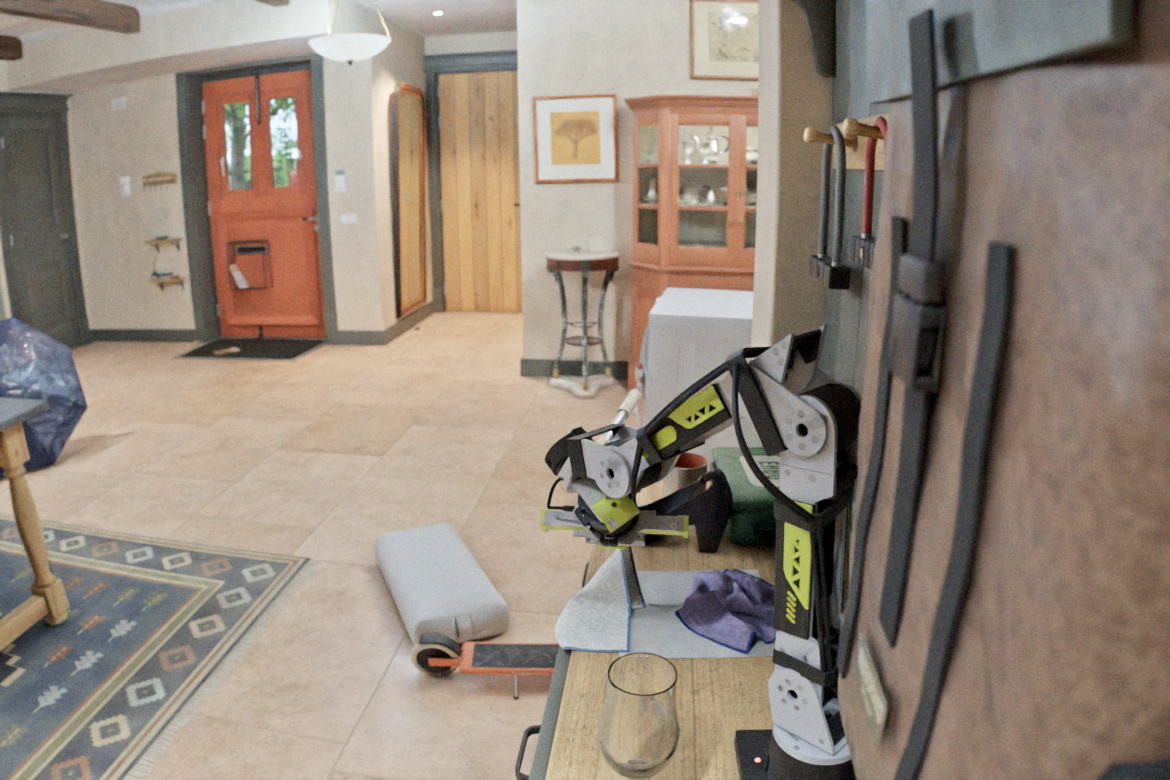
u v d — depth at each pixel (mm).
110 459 3602
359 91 5479
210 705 1862
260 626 2253
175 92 5672
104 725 1720
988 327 225
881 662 330
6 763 1515
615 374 4982
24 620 1989
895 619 309
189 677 1964
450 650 1997
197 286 6105
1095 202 171
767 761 687
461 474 3478
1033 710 191
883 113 954
